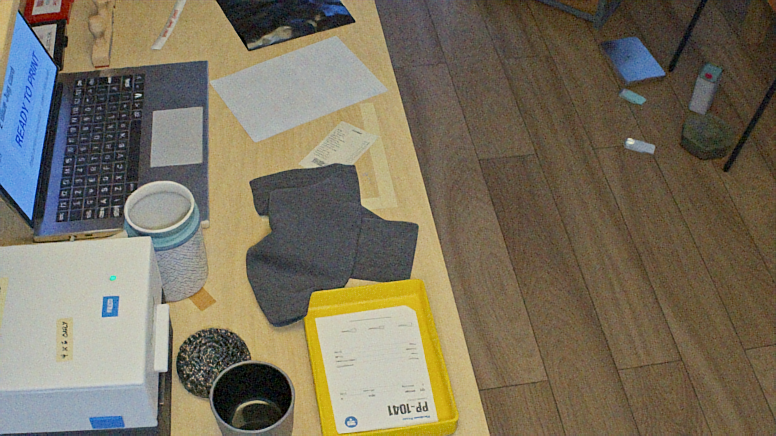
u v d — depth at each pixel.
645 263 2.345
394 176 1.265
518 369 2.140
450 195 2.489
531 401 2.085
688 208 2.469
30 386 0.853
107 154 1.268
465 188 2.506
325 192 1.205
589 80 2.803
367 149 1.298
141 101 1.339
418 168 1.275
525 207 2.464
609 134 2.650
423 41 2.912
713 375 2.127
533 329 2.213
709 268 2.336
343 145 1.301
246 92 1.372
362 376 1.056
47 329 0.895
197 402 1.037
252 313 1.117
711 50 2.917
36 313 0.908
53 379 0.859
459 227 2.417
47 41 1.424
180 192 1.090
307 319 1.106
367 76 1.397
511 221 2.432
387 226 1.183
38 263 0.949
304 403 1.038
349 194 1.226
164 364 0.933
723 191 2.512
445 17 2.995
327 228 1.175
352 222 1.186
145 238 0.972
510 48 2.896
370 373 1.058
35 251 0.959
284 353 1.081
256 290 1.122
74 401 0.872
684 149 2.614
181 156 1.268
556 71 2.828
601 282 2.305
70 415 0.889
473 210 2.456
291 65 1.412
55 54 1.403
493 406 2.077
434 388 1.048
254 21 1.472
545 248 2.375
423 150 2.598
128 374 0.864
